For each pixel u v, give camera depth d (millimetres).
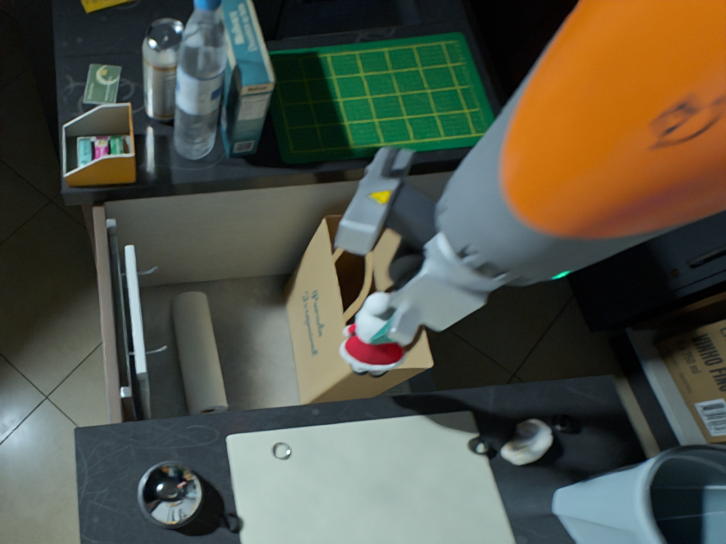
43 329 1612
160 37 608
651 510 533
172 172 691
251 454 564
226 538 538
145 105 702
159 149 703
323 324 777
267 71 589
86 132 700
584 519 506
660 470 505
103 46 766
